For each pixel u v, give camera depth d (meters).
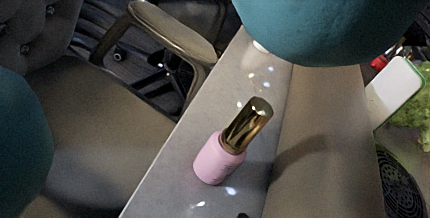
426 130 0.493
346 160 0.239
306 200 0.202
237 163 0.224
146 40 1.701
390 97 0.406
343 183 0.216
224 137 0.219
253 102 0.201
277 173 0.259
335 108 0.296
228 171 0.229
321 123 0.271
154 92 1.455
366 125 0.308
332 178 0.217
